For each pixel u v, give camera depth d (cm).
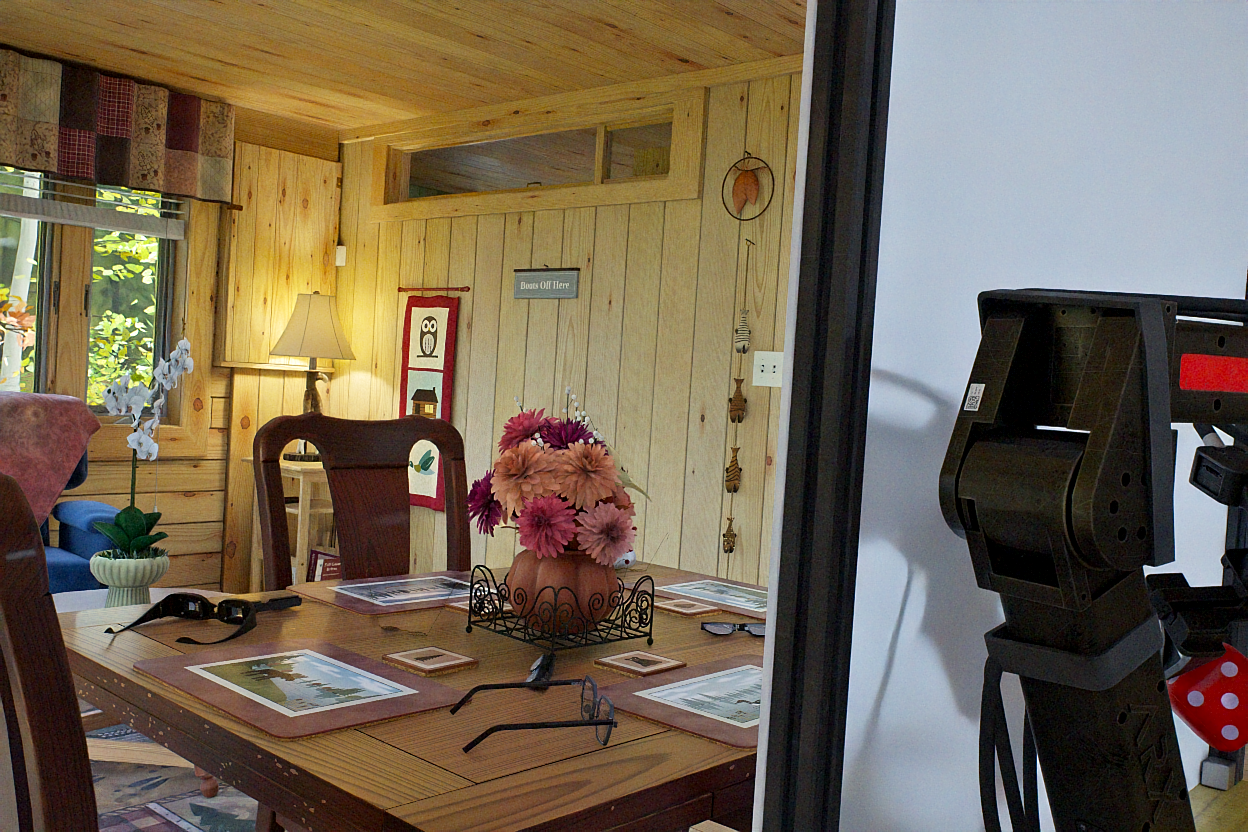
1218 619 71.3
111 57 421.6
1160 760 53.6
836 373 57.3
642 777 100.8
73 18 374.7
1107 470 47.8
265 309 501.8
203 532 493.7
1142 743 52.9
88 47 409.6
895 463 68.1
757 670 139.7
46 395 414.6
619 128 426.0
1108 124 90.5
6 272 436.0
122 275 469.7
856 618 65.9
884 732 69.5
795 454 58.8
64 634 138.5
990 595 79.8
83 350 457.2
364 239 518.3
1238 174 119.7
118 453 461.3
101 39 397.9
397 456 202.7
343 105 476.4
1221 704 76.3
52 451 405.0
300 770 98.1
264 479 182.8
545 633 141.1
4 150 411.2
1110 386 48.6
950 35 69.6
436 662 132.7
